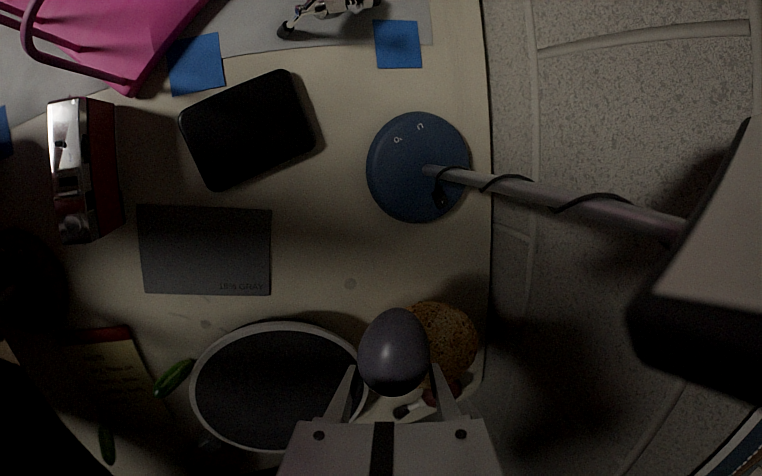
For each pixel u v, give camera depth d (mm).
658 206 179
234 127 224
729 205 52
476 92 304
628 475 219
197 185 236
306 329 275
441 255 356
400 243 330
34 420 663
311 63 238
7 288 155
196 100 213
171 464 311
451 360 293
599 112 207
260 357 266
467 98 303
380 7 239
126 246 224
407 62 266
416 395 425
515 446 433
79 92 165
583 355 279
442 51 276
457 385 399
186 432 305
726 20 88
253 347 260
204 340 281
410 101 282
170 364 273
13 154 150
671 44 130
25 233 170
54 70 147
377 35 247
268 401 285
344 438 135
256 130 231
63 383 224
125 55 163
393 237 325
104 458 228
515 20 252
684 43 121
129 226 221
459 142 298
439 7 258
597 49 186
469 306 402
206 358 246
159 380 241
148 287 241
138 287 239
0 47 108
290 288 300
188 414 299
